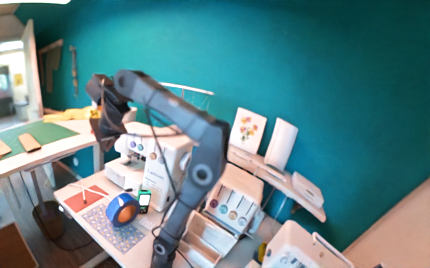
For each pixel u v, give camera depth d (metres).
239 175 0.463
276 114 0.463
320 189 0.347
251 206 0.374
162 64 0.842
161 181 0.653
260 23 0.272
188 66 0.727
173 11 0.569
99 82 0.381
